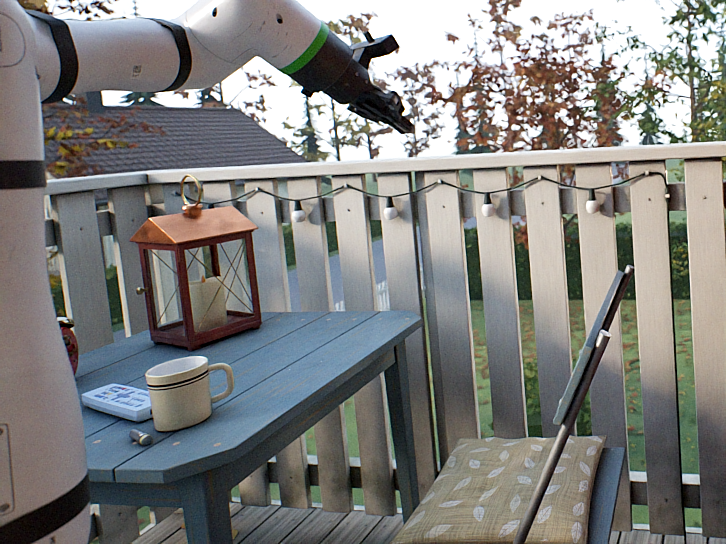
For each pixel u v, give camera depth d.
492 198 1.586
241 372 1.157
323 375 1.119
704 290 1.508
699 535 1.660
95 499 0.912
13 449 0.456
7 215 0.467
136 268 1.732
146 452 0.870
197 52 0.858
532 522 0.921
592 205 1.496
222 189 1.733
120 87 0.780
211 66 0.881
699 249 1.500
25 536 0.458
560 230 1.561
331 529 1.779
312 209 1.686
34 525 0.464
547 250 1.573
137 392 1.035
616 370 1.571
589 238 1.549
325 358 1.206
